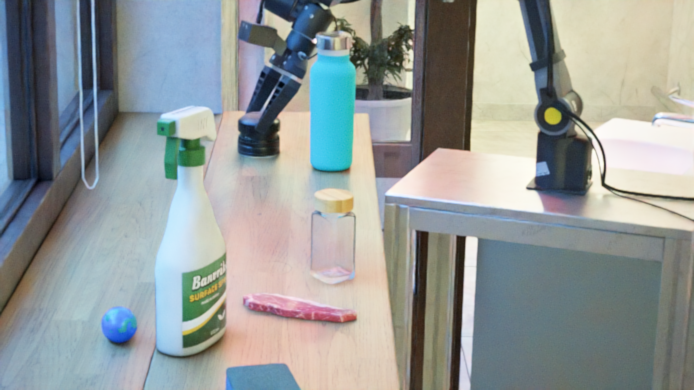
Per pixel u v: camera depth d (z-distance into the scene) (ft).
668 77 20.223
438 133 10.529
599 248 7.169
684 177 7.874
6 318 5.597
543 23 7.385
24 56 6.521
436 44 10.346
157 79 8.807
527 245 10.953
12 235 5.997
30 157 6.694
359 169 7.722
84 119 7.910
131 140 8.201
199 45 8.751
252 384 4.803
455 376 11.232
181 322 5.220
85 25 8.187
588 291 10.803
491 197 7.440
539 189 7.571
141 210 6.952
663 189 7.644
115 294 5.869
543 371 11.144
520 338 11.171
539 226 7.244
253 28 7.712
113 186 7.326
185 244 5.179
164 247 5.195
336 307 5.698
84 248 6.404
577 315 10.893
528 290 11.040
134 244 6.470
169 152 5.077
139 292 5.896
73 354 5.277
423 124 10.521
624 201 7.420
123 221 6.784
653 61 20.240
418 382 11.081
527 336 11.138
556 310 10.967
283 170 7.673
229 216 6.891
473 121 20.339
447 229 7.413
